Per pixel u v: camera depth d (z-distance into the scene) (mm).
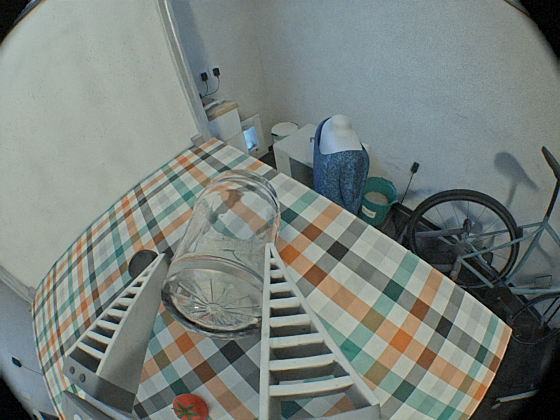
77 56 246
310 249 371
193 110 606
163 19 344
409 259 316
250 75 1398
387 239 353
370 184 1269
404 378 186
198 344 277
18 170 229
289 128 1503
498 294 485
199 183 553
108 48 309
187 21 824
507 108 358
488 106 454
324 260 352
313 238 385
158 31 387
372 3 541
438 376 163
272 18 996
